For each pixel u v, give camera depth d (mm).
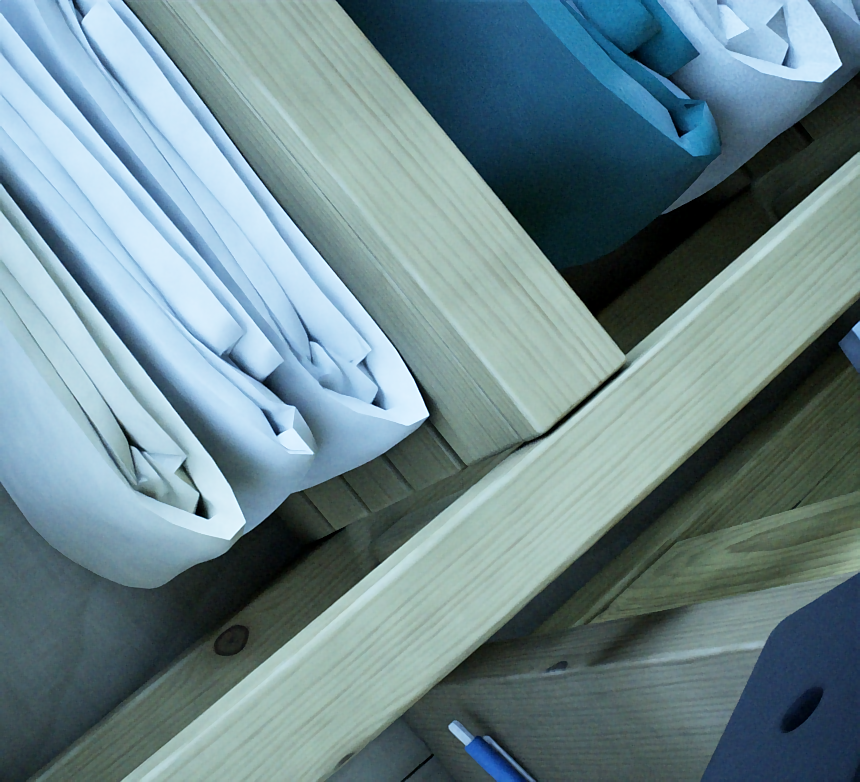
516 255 668
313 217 691
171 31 681
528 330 663
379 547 966
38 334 679
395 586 626
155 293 694
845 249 715
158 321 682
